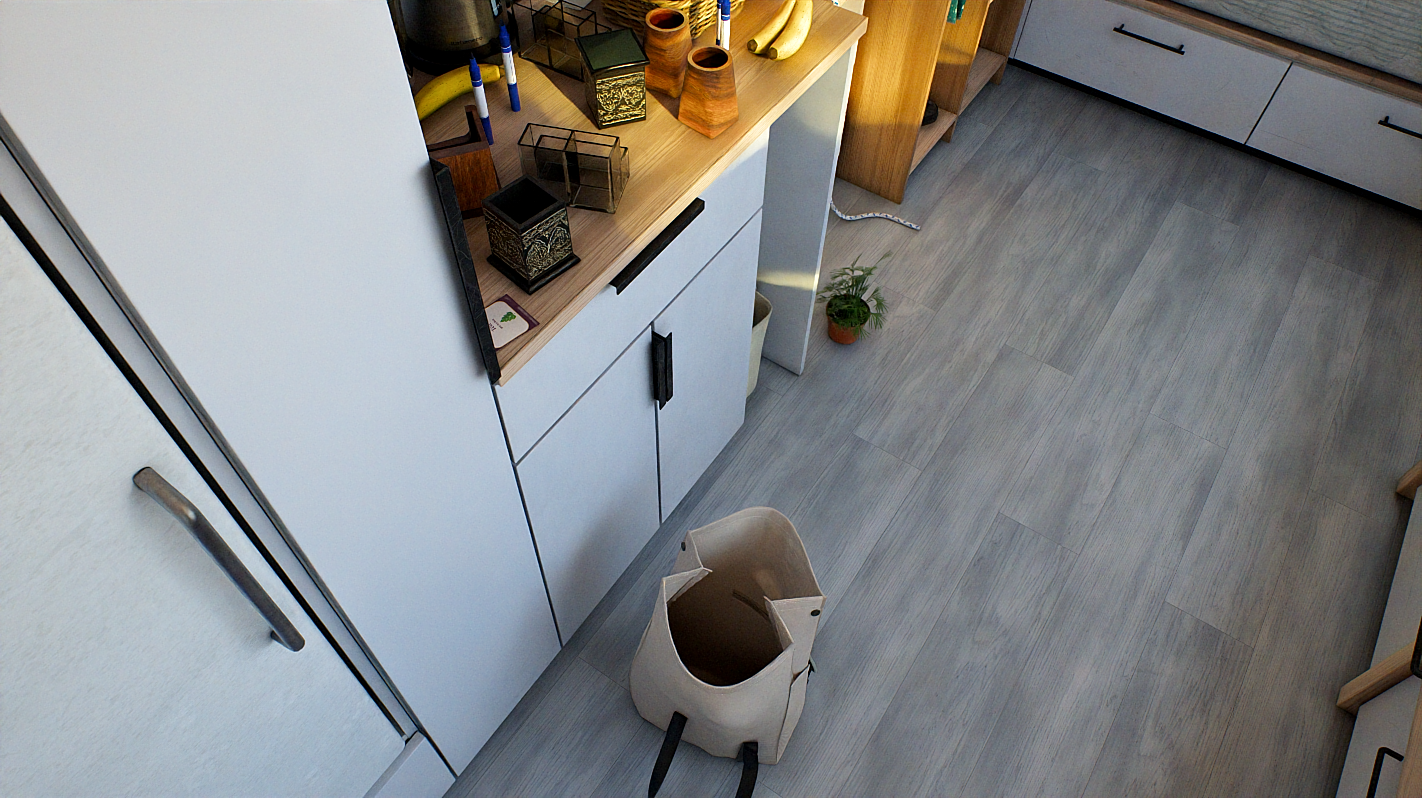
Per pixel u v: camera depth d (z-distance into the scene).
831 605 1.930
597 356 1.312
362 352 0.891
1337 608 1.953
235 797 1.049
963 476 2.120
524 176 1.136
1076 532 2.043
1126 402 2.254
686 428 1.764
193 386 0.741
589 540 1.614
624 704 1.800
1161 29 2.634
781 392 2.246
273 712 1.034
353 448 0.948
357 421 0.933
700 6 1.427
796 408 2.219
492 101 1.380
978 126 2.855
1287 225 2.631
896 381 2.274
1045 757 1.761
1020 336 2.367
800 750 1.758
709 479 2.099
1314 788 1.740
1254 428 2.218
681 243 1.369
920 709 1.808
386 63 0.753
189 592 0.834
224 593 0.874
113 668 0.800
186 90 0.621
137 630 0.802
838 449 2.154
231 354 0.758
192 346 0.722
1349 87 2.467
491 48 1.411
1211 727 1.802
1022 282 2.477
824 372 2.285
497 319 1.131
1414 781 1.424
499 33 1.276
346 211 0.791
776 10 1.537
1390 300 2.472
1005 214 2.629
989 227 2.597
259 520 0.910
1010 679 1.847
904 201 2.650
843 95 1.644
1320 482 2.134
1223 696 1.838
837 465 2.129
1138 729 1.796
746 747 1.609
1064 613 1.932
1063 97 2.950
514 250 1.125
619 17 1.477
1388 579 1.995
